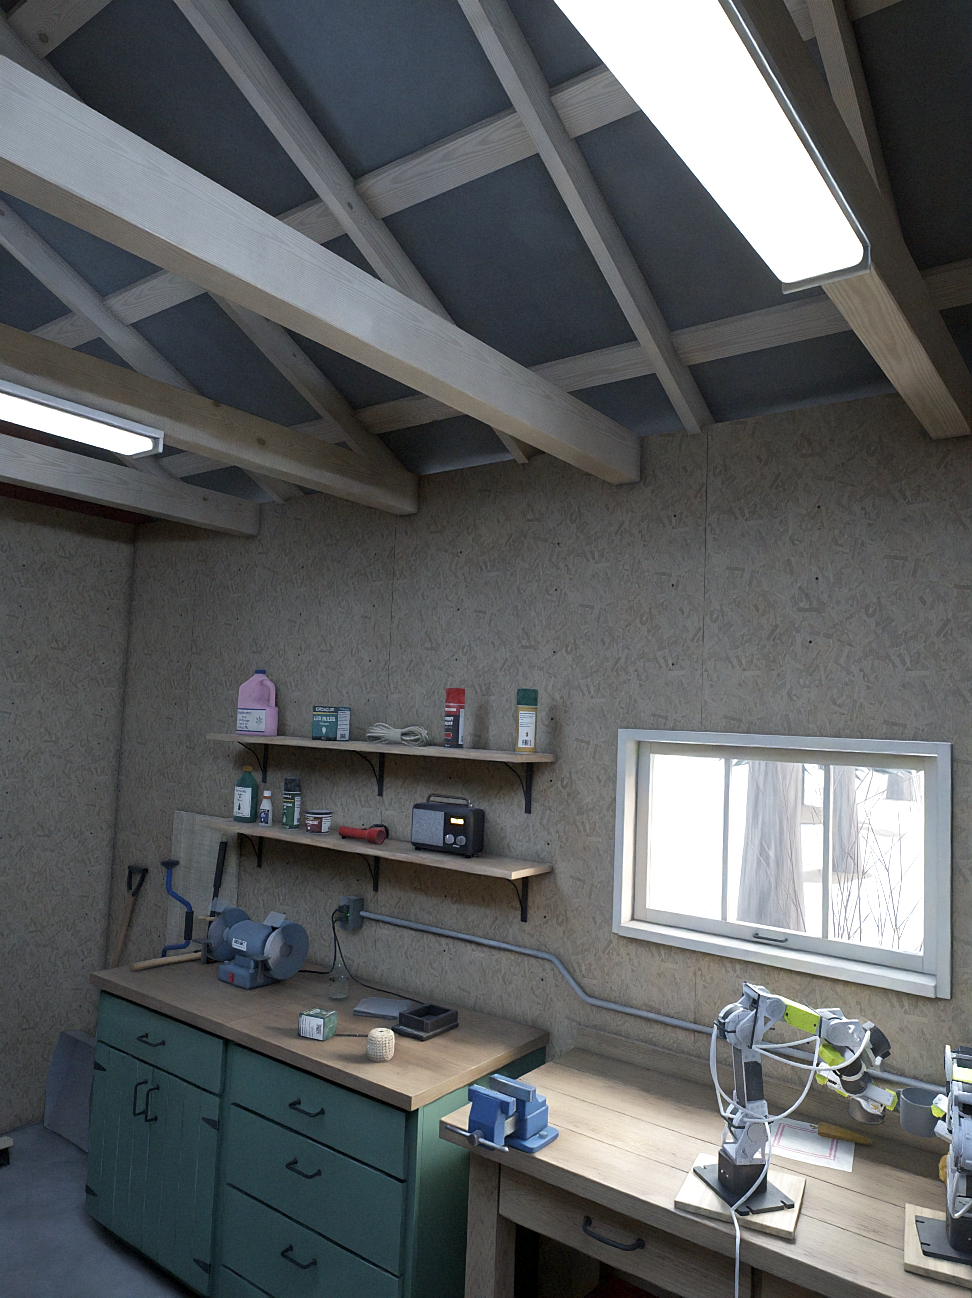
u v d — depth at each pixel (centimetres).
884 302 151.8
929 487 221.0
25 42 224.5
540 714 284.5
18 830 388.5
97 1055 309.5
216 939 317.1
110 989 304.5
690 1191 181.7
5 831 384.1
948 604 216.2
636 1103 226.5
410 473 321.0
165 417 241.5
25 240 284.5
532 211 223.9
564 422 235.6
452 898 299.5
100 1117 305.3
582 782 273.2
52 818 400.5
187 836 386.5
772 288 221.9
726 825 251.6
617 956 261.2
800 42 111.6
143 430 234.0
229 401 335.3
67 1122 383.6
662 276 228.7
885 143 184.1
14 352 209.5
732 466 252.6
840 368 236.5
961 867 209.8
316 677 348.8
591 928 267.1
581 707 275.6
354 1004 290.5
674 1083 240.2
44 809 397.7
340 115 217.1
